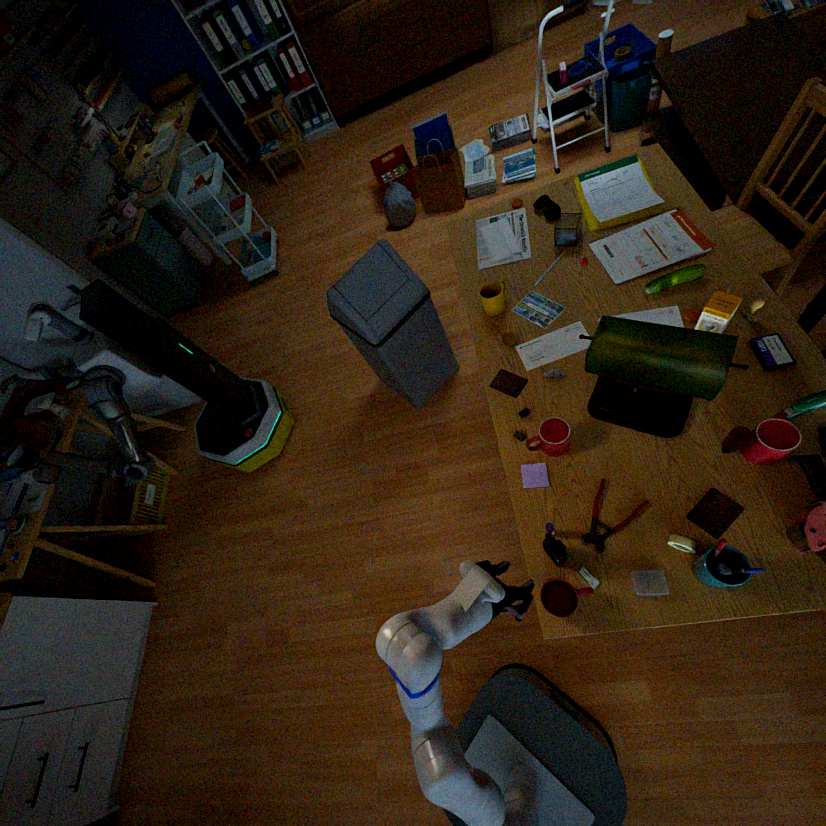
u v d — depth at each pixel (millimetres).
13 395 2234
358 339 1851
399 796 1491
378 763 1558
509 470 1141
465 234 1634
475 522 1842
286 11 3243
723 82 1932
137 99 3862
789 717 1252
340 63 3509
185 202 2650
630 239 1342
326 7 3238
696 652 1392
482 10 3304
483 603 683
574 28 3386
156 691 2001
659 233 1314
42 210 2702
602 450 1080
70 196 2927
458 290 2512
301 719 1721
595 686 1442
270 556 2123
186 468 2622
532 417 1188
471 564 705
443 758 693
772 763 1222
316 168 3810
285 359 2767
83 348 1636
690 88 1989
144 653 2119
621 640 1475
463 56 3814
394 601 1808
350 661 1758
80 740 1724
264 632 1949
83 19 3369
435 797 677
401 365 1873
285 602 1981
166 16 3405
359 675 1721
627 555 955
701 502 949
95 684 1829
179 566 2293
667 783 1277
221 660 1959
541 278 1397
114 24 3415
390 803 1491
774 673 1306
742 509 918
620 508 1004
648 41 2461
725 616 847
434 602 1749
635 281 1275
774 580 846
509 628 1611
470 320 1429
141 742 1912
